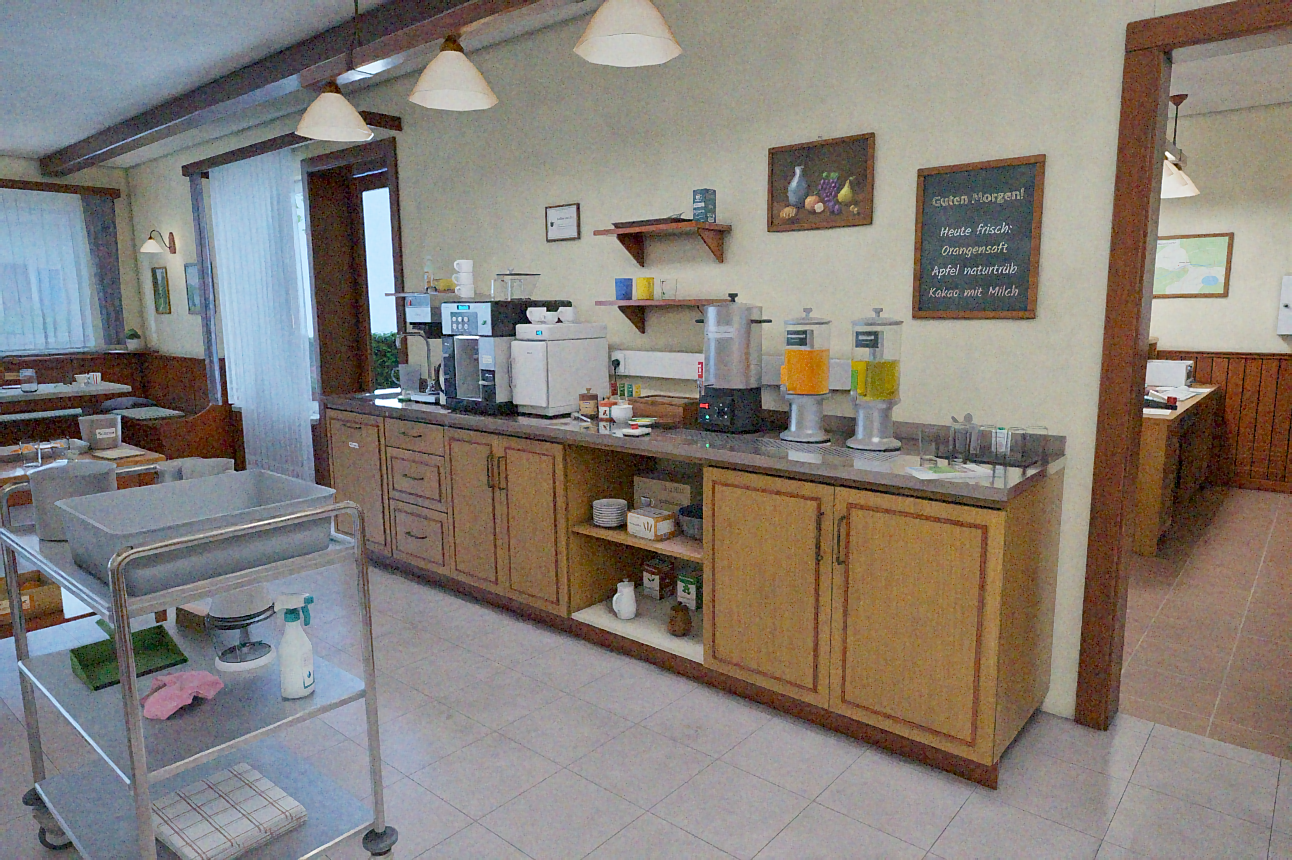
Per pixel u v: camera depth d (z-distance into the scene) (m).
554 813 2.213
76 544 1.651
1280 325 5.547
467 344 3.715
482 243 4.356
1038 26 2.491
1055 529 2.536
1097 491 2.524
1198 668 3.041
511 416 3.535
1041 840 2.083
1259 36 2.166
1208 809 2.202
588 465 3.322
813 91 3.002
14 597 1.964
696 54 3.317
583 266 3.885
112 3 3.502
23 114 5.477
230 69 4.490
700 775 2.384
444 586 3.992
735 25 3.182
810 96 3.012
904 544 2.311
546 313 3.451
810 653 2.564
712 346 3.020
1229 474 5.941
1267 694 2.837
